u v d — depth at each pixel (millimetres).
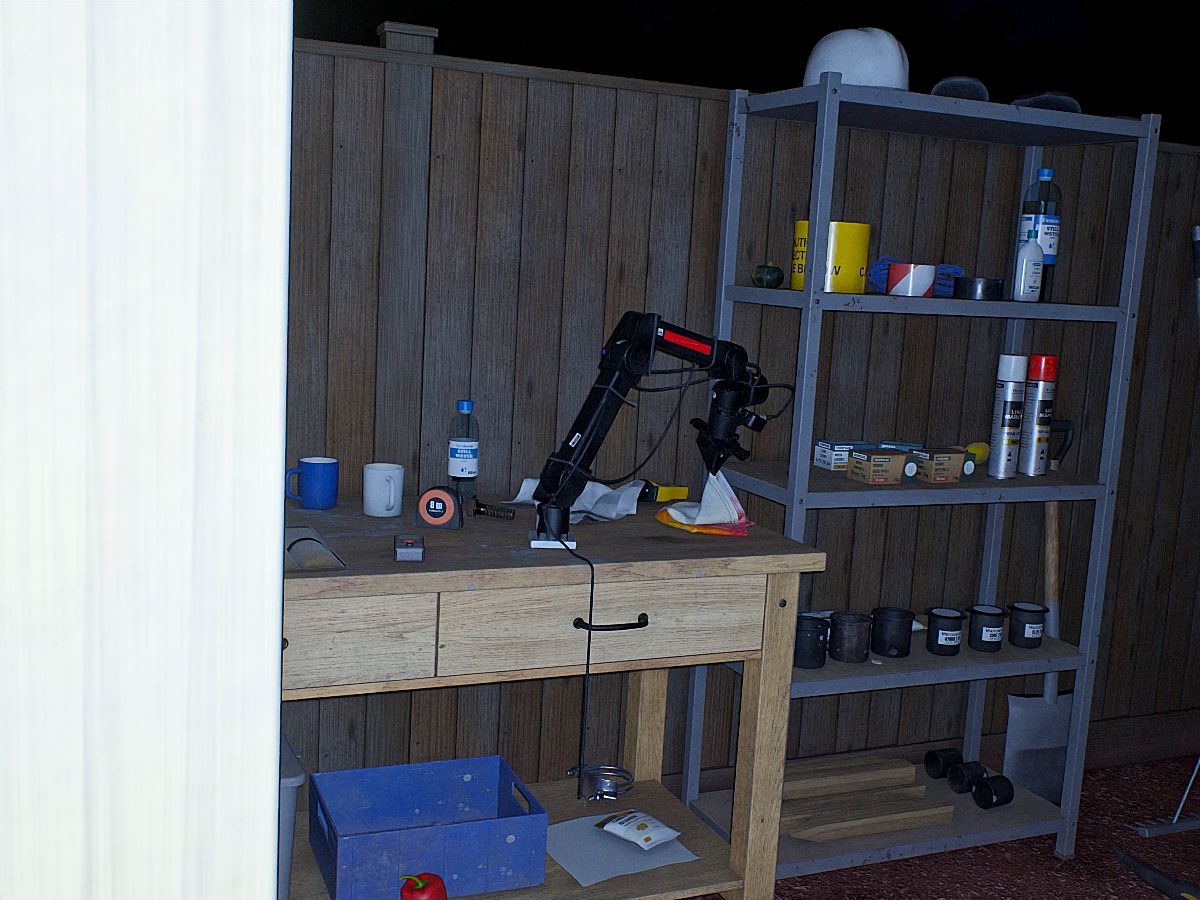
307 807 2822
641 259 2933
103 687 262
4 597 251
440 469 2817
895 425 3298
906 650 3001
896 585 3380
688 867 2588
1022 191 3291
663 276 2960
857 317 3194
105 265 249
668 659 2389
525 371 2859
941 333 3302
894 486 2847
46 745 259
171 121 250
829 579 3289
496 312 2810
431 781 2671
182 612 266
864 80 2715
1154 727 3859
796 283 2815
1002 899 2974
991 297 2894
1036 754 3483
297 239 2613
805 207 3085
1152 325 3593
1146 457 3669
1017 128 2893
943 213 3250
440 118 2690
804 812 3008
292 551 2173
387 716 2858
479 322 2796
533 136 2778
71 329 248
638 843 2638
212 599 268
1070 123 2825
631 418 2988
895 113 2746
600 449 2964
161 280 254
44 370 248
